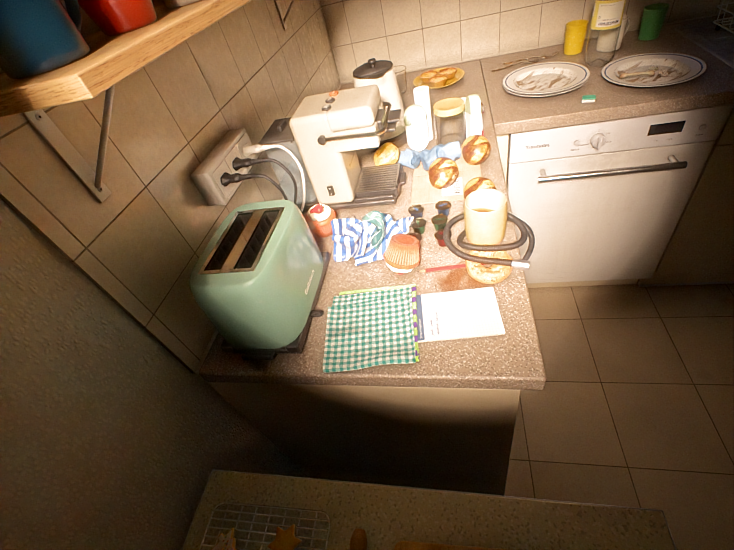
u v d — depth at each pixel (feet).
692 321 4.910
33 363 1.465
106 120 1.445
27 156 1.456
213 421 2.473
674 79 3.440
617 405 4.389
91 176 1.689
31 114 1.462
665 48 4.076
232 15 2.877
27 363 1.446
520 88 3.934
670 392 4.366
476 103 3.222
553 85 3.913
